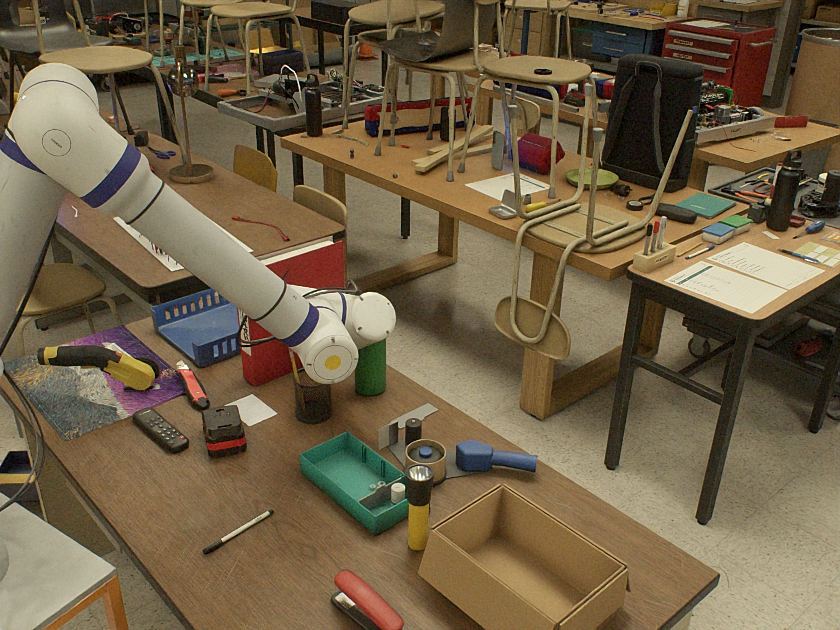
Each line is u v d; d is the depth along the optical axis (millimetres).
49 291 3069
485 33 3383
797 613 2336
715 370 3480
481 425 1817
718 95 3966
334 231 2799
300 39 4481
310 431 1785
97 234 2735
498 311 2963
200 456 1702
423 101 3847
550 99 4490
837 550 2559
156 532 1505
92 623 2254
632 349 2643
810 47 5545
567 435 3055
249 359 1913
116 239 2702
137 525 1520
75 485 1635
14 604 1371
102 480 1629
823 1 8530
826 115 5588
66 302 2986
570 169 3441
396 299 3995
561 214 2901
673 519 2667
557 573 1428
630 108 3197
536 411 3120
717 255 2636
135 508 1560
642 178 3258
